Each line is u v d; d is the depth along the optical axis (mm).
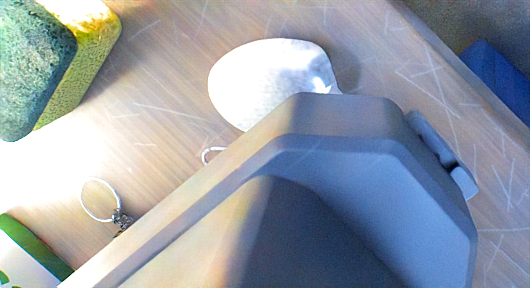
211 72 198
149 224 97
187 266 70
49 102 211
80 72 213
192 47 217
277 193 81
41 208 262
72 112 240
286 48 181
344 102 105
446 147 109
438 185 92
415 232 91
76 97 228
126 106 233
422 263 92
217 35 213
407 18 200
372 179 88
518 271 214
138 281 80
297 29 205
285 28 206
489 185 206
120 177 245
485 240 213
